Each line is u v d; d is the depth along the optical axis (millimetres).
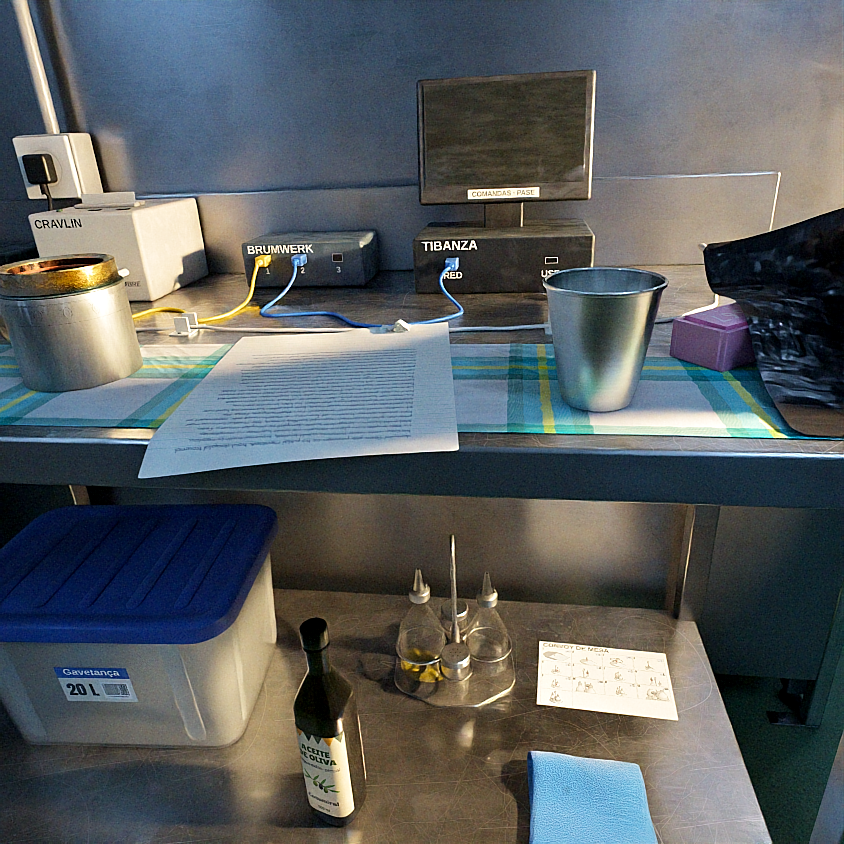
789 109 835
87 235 823
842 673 1363
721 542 1108
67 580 889
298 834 798
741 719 1271
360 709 967
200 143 953
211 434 454
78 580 888
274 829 805
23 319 521
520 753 887
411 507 1164
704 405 461
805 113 834
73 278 522
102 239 823
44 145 919
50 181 919
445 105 804
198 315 771
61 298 519
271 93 911
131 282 841
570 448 413
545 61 850
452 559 918
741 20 803
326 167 942
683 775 846
